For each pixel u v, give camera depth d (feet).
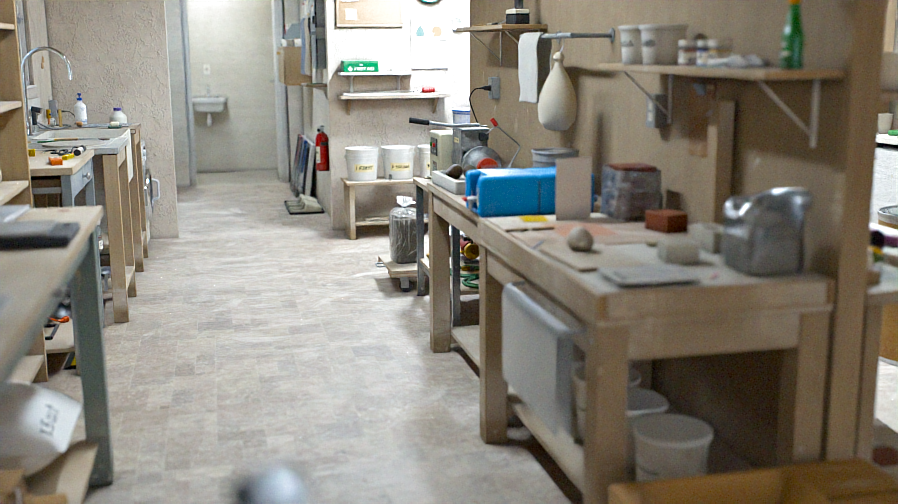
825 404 8.648
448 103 25.545
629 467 9.648
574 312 8.584
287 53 30.163
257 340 15.971
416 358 14.989
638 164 11.348
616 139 12.858
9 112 13.291
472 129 16.655
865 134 8.169
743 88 9.716
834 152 8.338
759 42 9.391
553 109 13.015
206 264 21.607
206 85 36.938
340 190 25.341
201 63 36.945
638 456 9.073
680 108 11.050
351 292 19.052
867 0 7.948
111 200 16.655
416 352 15.280
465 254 18.121
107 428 10.602
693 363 11.057
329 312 17.624
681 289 8.084
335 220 25.456
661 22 11.405
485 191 11.738
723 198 9.968
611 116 12.981
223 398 13.340
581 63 13.937
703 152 10.555
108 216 16.692
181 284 19.794
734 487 7.470
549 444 10.369
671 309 8.089
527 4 16.162
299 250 23.023
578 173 11.298
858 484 7.928
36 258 7.814
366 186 25.471
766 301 8.271
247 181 34.981
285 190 32.699
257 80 37.507
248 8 36.954
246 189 32.996
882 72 8.480
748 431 9.958
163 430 12.238
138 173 21.977
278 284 19.735
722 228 9.518
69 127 20.846
